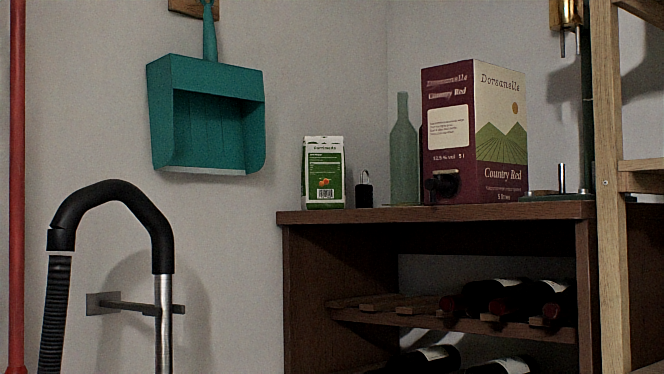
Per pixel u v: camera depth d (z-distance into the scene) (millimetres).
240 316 1573
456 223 1790
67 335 1288
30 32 1265
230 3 1595
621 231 1147
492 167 1345
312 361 1682
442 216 1339
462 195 1323
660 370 1150
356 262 1810
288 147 1701
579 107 1609
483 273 1762
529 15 1699
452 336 1817
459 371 1718
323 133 1789
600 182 1159
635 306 1300
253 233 1611
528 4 1701
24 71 1187
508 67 1732
